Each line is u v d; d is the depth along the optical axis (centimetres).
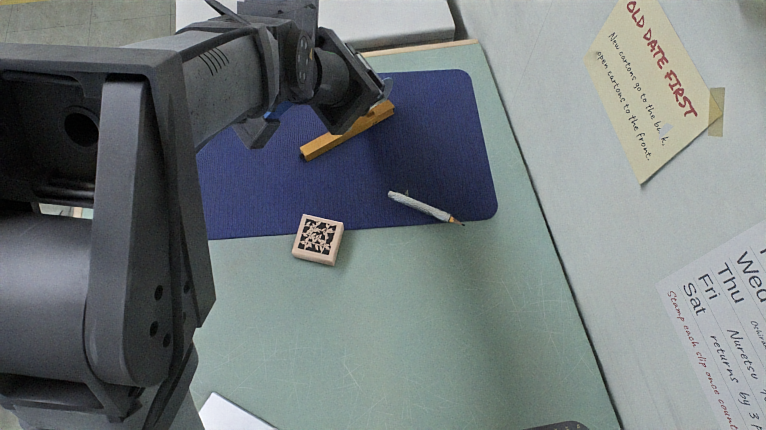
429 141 65.4
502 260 58.6
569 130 53.6
